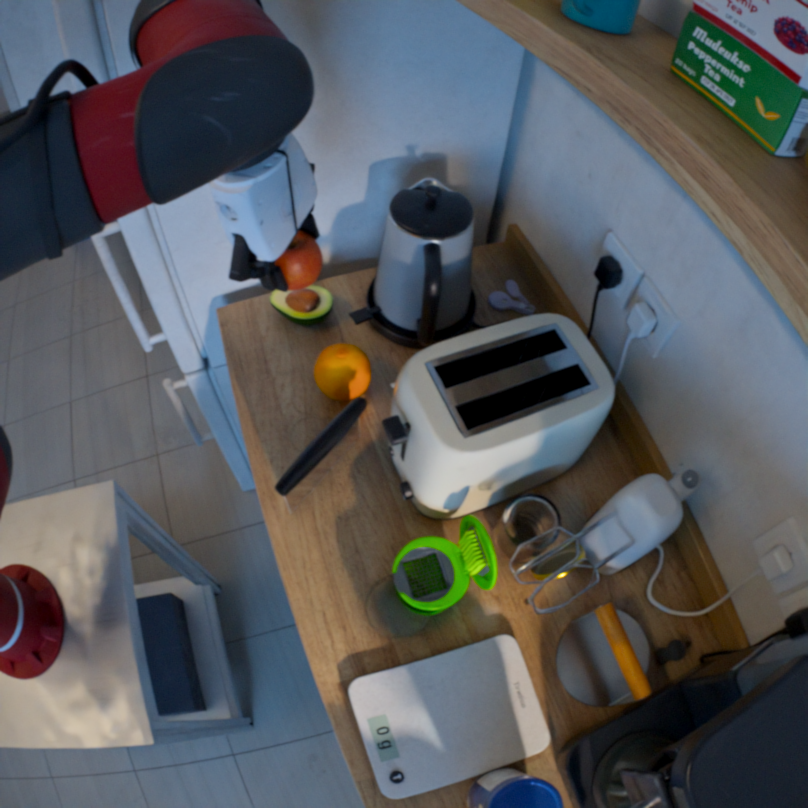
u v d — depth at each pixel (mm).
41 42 1494
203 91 211
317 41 596
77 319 2015
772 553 530
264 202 445
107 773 1216
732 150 313
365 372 789
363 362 787
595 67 367
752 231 289
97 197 216
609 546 649
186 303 946
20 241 203
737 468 612
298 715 1382
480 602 700
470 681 631
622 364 777
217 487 1706
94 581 788
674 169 338
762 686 367
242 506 1681
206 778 1257
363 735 592
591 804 524
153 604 1270
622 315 775
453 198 750
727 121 340
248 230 459
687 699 581
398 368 870
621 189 675
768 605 583
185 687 1174
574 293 885
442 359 648
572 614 694
